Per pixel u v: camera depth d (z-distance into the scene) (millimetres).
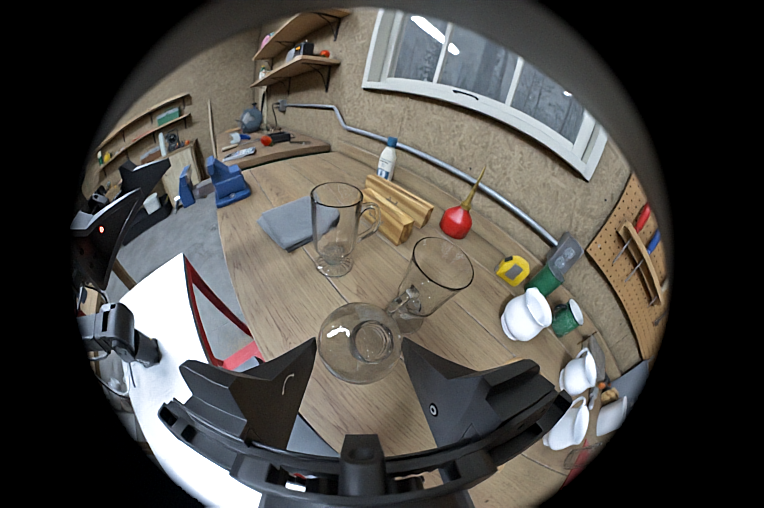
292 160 687
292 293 277
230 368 589
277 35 450
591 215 222
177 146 1094
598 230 212
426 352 86
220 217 366
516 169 360
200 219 1507
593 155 152
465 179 480
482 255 446
